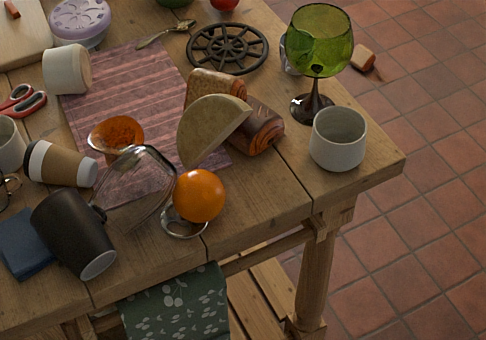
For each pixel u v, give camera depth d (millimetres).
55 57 1057
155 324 959
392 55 2438
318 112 943
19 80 1158
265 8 1237
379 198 1992
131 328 938
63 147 964
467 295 1729
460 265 1797
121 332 1404
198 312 989
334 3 2690
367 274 1815
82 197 881
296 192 933
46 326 856
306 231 1002
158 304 933
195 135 939
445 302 1724
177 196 870
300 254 1884
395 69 2383
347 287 1794
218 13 1238
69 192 865
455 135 2136
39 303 846
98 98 1099
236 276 1604
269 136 969
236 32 1194
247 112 900
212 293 966
